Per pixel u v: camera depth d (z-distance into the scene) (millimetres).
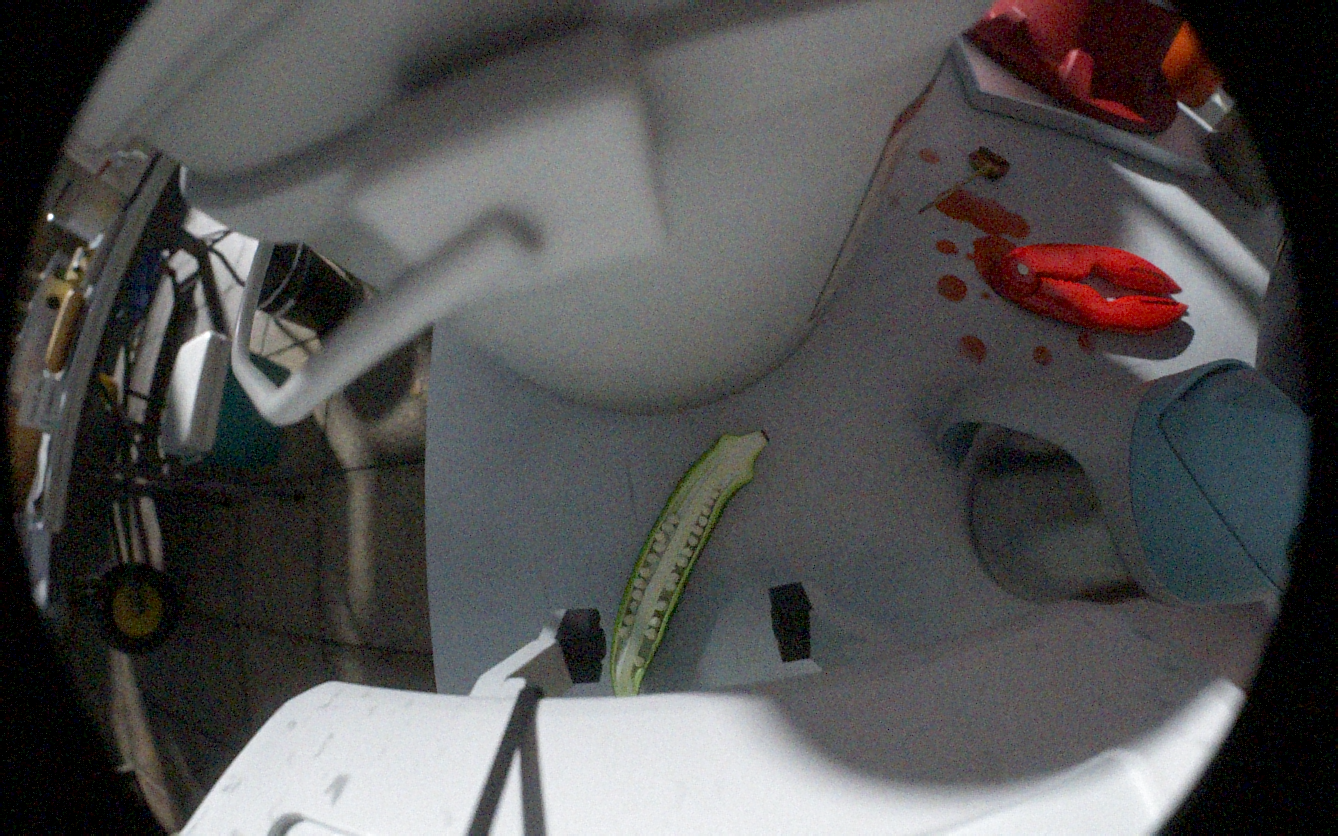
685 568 165
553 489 192
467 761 62
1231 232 153
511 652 174
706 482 169
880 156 74
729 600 166
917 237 194
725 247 76
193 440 855
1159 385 78
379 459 1076
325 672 936
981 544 145
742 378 168
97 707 1081
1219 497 51
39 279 483
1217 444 53
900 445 170
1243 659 96
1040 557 113
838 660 98
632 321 95
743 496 177
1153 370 151
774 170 60
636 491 185
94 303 483
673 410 186
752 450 170
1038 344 169
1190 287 155
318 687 80
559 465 194
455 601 185
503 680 93
